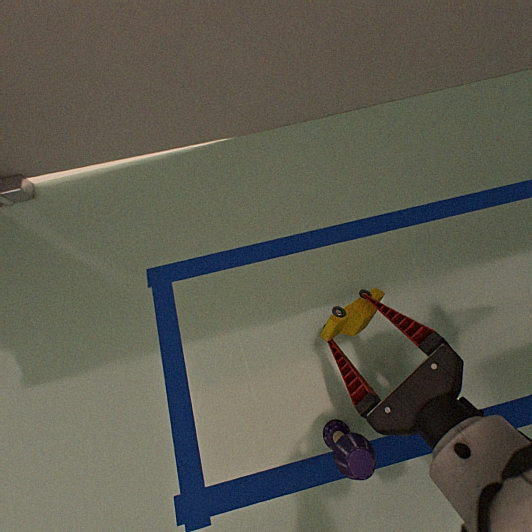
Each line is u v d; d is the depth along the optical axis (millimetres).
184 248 600
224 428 491
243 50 517
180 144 666
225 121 640
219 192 640
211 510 455
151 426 496
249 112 635
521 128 667
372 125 685
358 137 675
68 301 572
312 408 496
